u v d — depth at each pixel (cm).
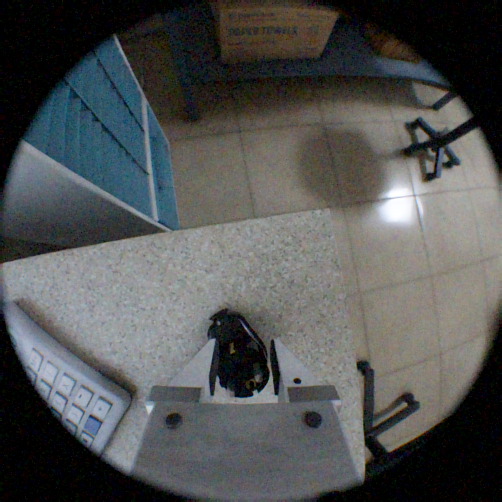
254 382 14.7
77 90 27.2
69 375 15.4
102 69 34.3
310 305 19.0
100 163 33.1
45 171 21.6
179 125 95.6
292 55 78.9
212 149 96.0
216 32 76.1
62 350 16.3
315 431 7.3
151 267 18.1
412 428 94.6
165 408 8.1
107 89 37.2
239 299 18.5
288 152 98.8
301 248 19.2
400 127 105.2
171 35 53.7
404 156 104.0
